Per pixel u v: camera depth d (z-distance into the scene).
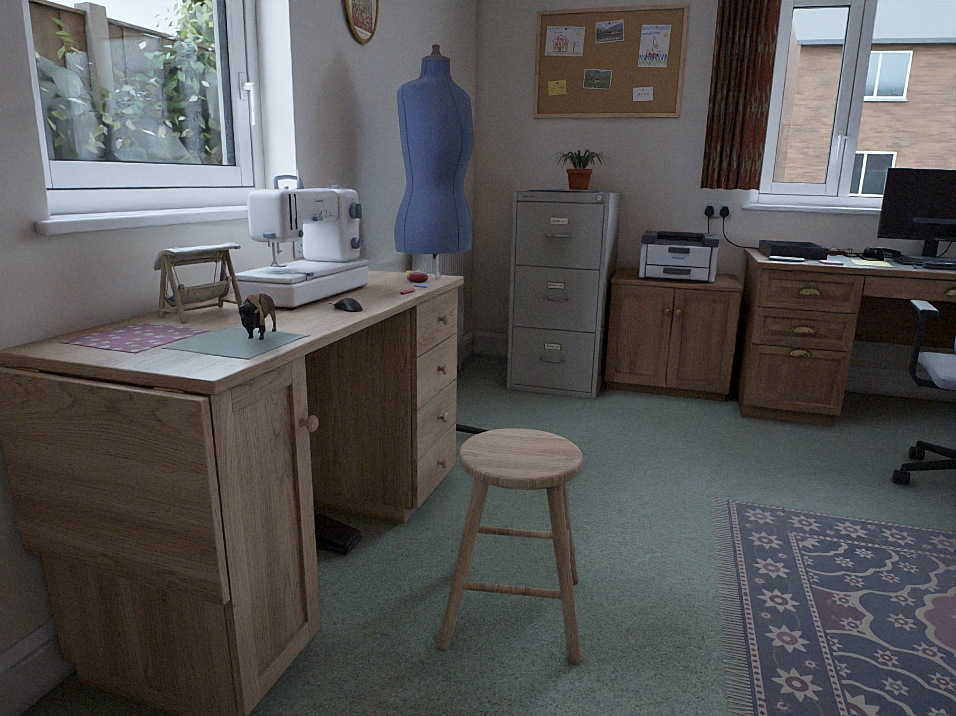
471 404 3.135
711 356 3.149
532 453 1.494
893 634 1.537
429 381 1.982
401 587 1.711
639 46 3.339
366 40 2.346
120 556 1.139
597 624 1.579
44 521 1.182
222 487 1.074
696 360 3.177
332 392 1.980
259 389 1.148
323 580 1.733
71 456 1.112
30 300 1.226
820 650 1.483
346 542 1.852
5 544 1.221
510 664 1.441
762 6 3.057
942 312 3.153
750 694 1.355
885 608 1.635
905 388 3.350
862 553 1.887
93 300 1.367
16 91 1.154
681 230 3.517
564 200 3.043
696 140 3.380
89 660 1.303
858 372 3.405
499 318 3.970
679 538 1.973
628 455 2.578
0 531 1.209
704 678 1.405
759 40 3.091
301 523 1.333
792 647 1.493
